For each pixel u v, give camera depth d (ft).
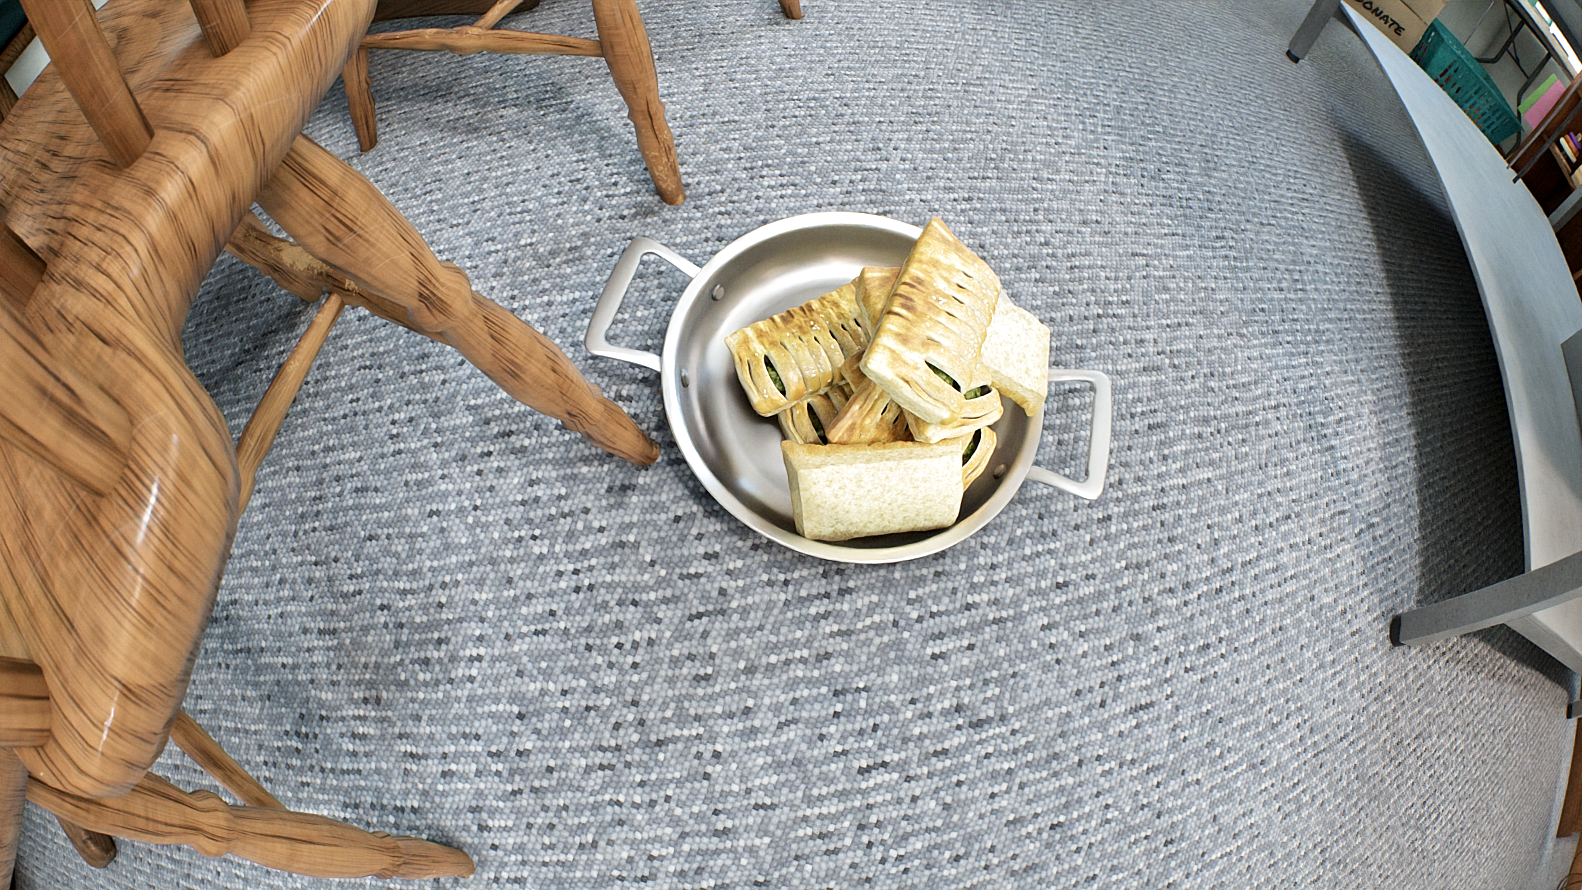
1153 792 1.525
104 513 0.244
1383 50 2.128
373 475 1.776
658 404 1.878
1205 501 1.833
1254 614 1.707
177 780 1.375
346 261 0.790
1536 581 0.903
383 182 2.169
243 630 1.585
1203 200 2.304
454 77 2.388
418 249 0.890
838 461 1.495
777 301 1.993
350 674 1.575
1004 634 1.688
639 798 1.520
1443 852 1.279
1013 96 2.422
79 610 0.223
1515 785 1.306
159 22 0.479
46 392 0.180
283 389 1.252
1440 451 1.963
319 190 0.684
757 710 1.610
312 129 2.309
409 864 1.163
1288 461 1.896
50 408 0.185
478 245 2.058
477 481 1.784
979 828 1.507
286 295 1.990
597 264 2.034
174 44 0.433
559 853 1.454
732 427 1.852
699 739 1.579
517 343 1.165
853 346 1.739
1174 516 1.813
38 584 0.222
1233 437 1.916
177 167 0.342
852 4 2.608
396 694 1.568
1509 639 1.618
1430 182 2.825
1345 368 2.064
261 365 1.891
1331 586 1.738
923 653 1.668
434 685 1.586
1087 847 1.477
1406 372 2.099
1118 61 2.624
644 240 1.815
